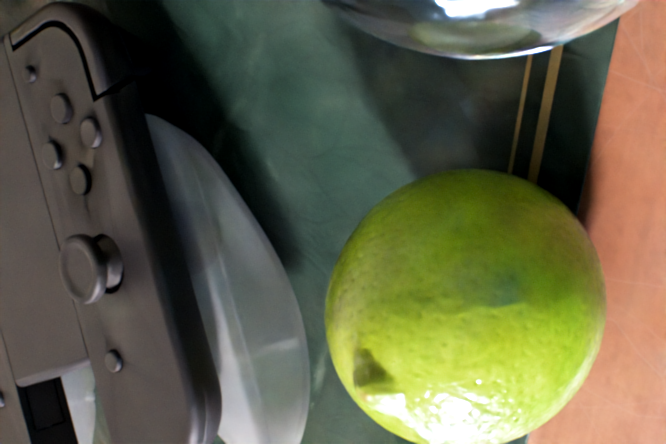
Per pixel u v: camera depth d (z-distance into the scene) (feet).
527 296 0.713
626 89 0.776
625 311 0.851
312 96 0.931
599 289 0.760
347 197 0.956
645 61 0.760
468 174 0.773
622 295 0.847
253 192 1.016
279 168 0.985
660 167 0.786
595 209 0.829
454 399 0.717
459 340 0.705
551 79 0.802
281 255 1.029
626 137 0.791
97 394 1.291
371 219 0.767
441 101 0.862
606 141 0.801
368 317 0.727
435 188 0.758
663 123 0.771
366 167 0.930
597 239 0.838
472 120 0.854
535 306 0.714
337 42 0.894
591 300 0.747
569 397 0.762
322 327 1.039
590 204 0.829
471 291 0.707
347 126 0.924
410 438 0.763
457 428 0.732
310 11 0.896
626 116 0.784
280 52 0.930
